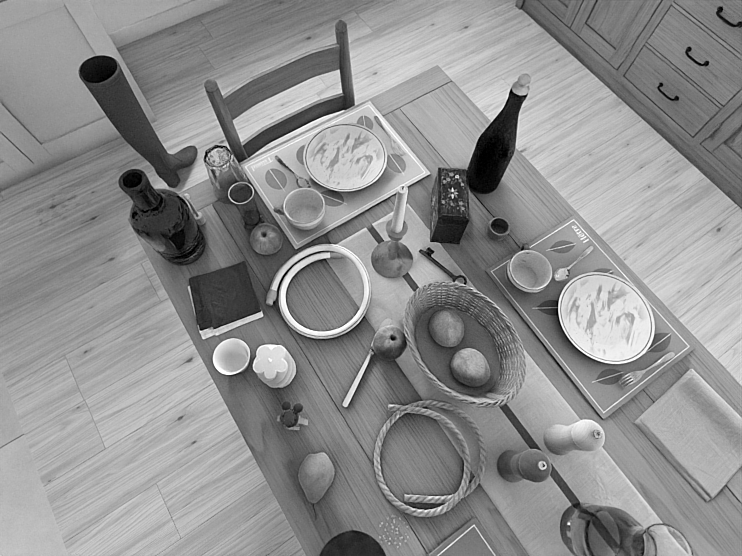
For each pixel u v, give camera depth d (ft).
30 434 5.184
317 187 3.660
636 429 3.024
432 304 3.249
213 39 7.629
